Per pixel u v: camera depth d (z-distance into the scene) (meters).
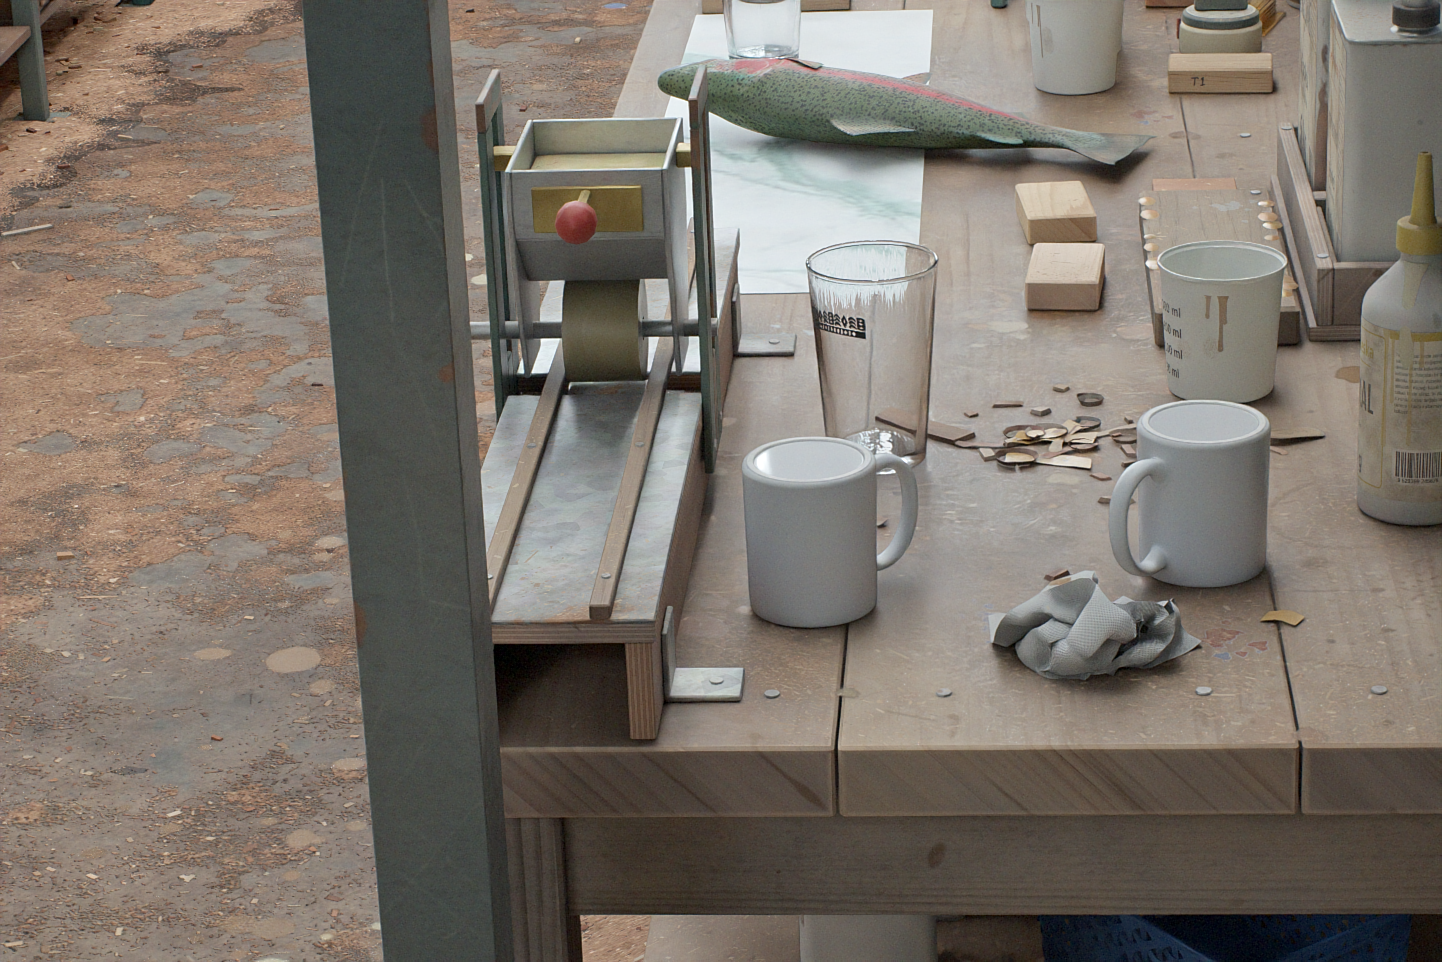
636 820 2.079
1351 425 2.435
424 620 1.777
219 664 4.218
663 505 2.146
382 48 1.669
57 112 6.553
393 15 1.662
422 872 1.830
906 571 2.227
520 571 2.059
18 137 6.367
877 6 3.591
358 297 1.716
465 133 6.338
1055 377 2.548
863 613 2.162
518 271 2.273
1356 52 2.533
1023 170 3.033
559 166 2.329
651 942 3.090
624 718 2.044
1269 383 2.492
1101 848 2.064
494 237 2.286
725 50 3.447
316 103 1.681
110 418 5.028
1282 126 2.921
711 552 2.269
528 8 7.187
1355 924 2.939
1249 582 2.190
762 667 2.102
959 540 2.271
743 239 2.880
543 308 2.503
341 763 3.952
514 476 2.176
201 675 4.190
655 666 2.014
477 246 5.712
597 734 2.025
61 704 4.130
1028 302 2.685
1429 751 1.972
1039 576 2.212
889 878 2.082
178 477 4.800
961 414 2.486
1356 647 2.094
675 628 2.138
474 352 5.230
